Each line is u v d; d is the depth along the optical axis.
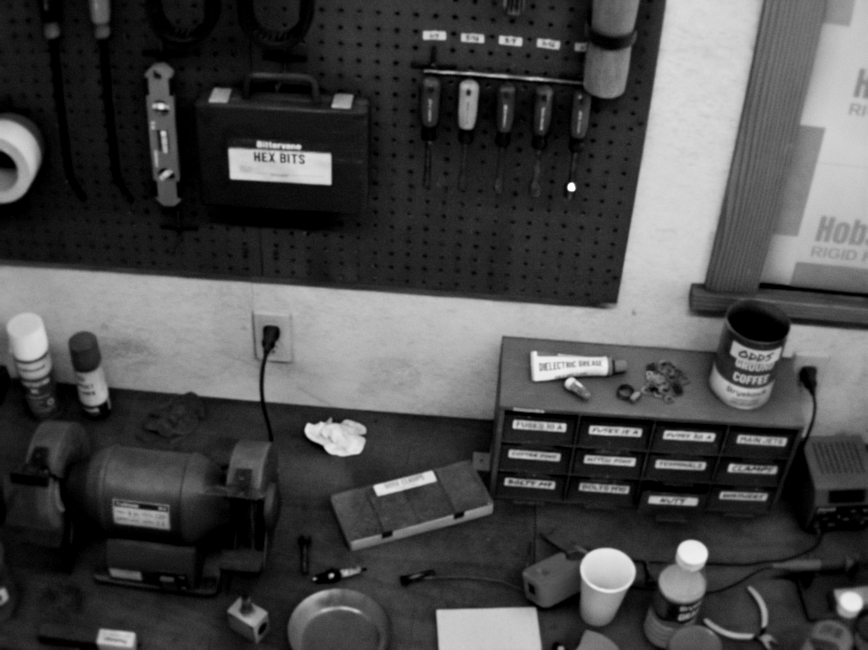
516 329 1.914
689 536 1.862
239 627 1.671
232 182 1.646
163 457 1.675
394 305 1.897
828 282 1.818
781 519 1.893
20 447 1.936
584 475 1.860
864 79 1.573
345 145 1.595
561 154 1.659
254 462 1.636
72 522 1.708
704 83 1.591
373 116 1.638
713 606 1.757
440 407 2.043
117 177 1.674
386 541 1.829
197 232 1.793
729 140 1.649
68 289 1.921
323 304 1.906
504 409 1.772
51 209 1.779
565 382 1.810
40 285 1.919
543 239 1.762
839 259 1.788
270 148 1.605
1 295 1.940
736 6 1.507
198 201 1.754
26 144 1.622
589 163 1.665
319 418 2.028
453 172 1.692
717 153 1.666
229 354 1.994
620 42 1.455
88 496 1.644
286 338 1.951
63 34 1.570
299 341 1.963
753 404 1.775
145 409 2.023
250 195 1.659
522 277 1.815
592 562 1.709
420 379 2.002
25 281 1.915
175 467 1.658
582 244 1.761
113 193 1.752
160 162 1.662
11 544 1.778
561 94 1.594
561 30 1.528
